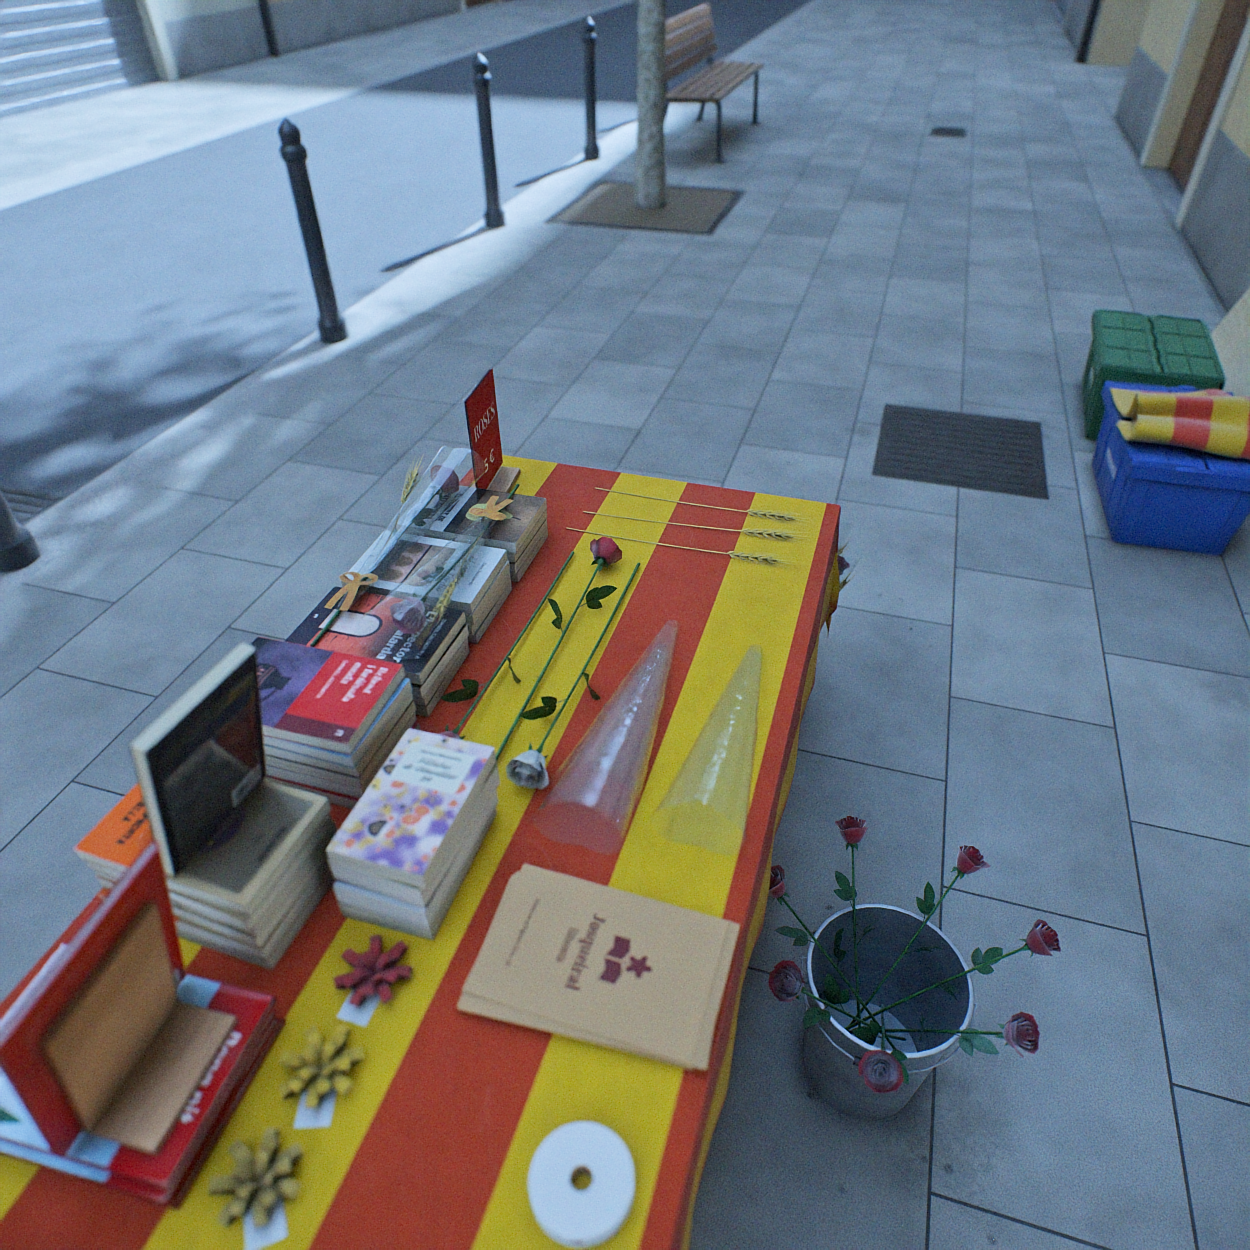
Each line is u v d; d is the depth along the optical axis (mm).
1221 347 3793
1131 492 2722
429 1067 852
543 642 1332
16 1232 750
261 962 928
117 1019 727
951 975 1455
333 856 913
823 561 1485
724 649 1316
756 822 1071
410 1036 875
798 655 1304
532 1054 860
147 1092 782
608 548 1445
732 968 927
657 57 5345
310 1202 765
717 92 6657
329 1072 825
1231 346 3715
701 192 6184
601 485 1682
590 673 1278
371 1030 880
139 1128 760
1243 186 4469
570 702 1233
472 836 1006
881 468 3224
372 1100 829
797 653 1308
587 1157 771
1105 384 3080
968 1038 1316
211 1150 795
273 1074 848
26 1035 612
